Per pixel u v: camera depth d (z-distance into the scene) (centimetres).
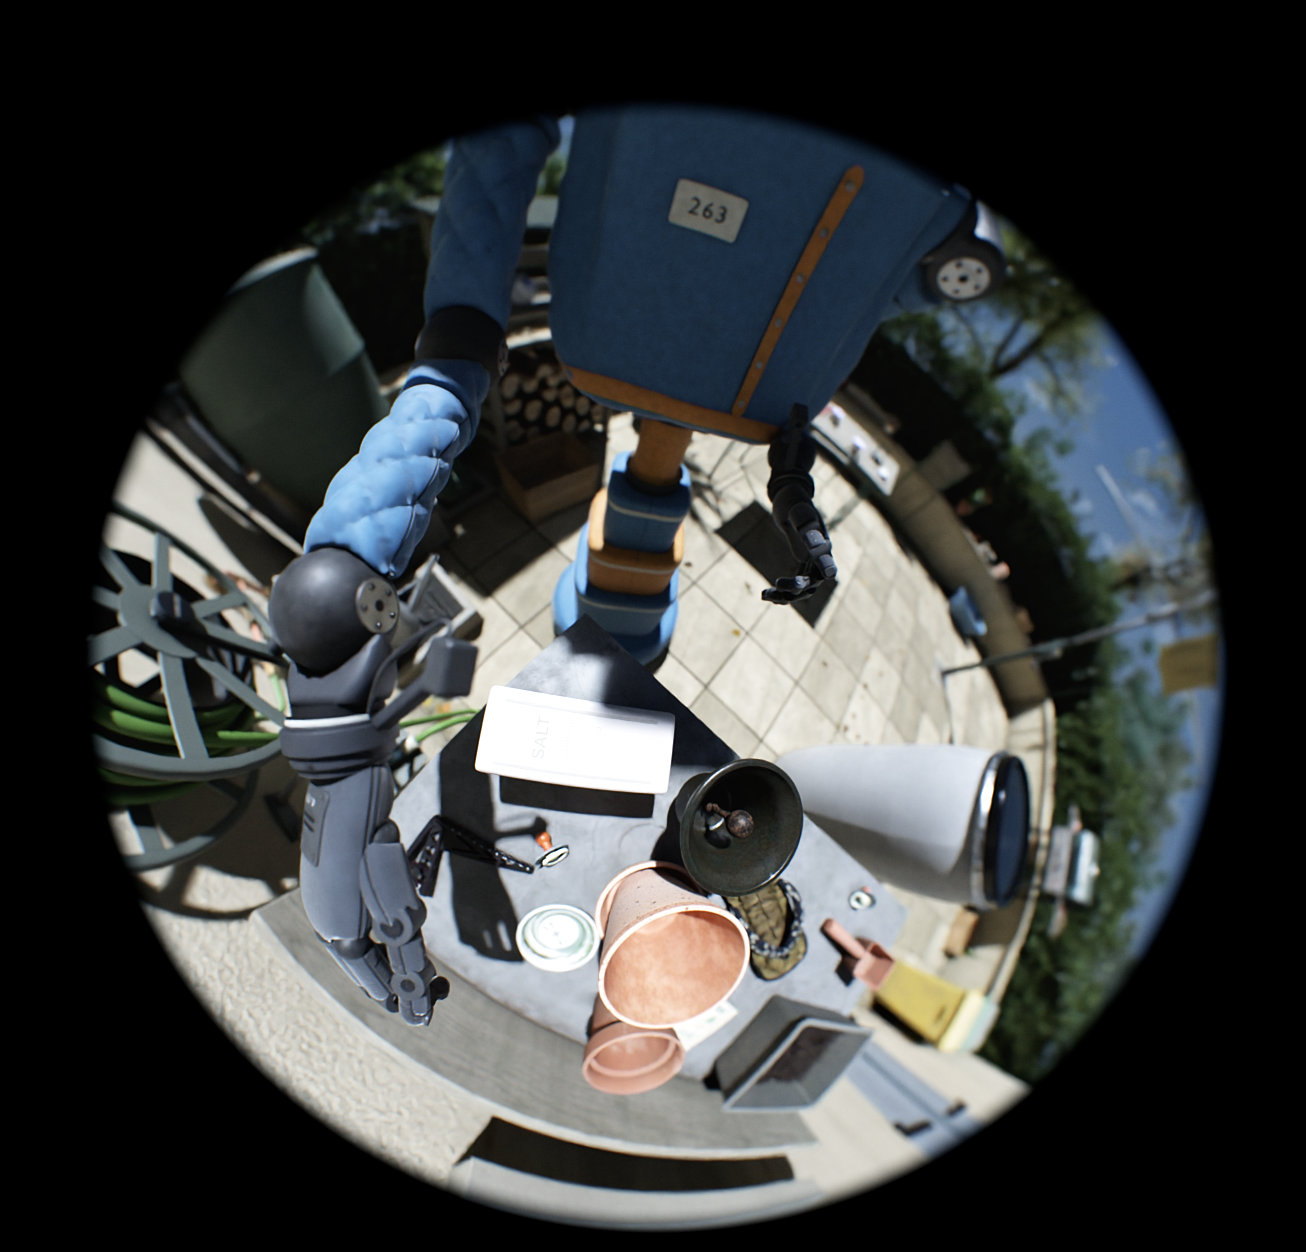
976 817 39.6
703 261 12.7
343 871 7.3
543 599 119.9
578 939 24.5
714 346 20.3
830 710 145.7
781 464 29.8
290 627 7.4
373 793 9.8
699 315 17.5
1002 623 205.2
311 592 7.8
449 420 15.0
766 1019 24.3
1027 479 128.9
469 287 10.9
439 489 16.0
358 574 9.7
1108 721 122.8
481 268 9.8
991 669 240.2
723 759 35.6
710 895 30.5
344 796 8.7
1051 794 153.6
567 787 30.0
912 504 212.5
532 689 31.7
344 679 9.5
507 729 23.2
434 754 77.8
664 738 26.6
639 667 35.8
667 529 58.4
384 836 9.7
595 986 23.8
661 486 49.5
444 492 108.3
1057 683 200.9
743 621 144.1
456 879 23.9
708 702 127.7
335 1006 7.6
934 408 158.7
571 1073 15.3
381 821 9.9
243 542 36.9
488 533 120.6
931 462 169.8
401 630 80.6
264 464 32.8
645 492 51.2
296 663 9.2
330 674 9.5
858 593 179.8
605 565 66.2
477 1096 8.1
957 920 135.5
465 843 24.8
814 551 24.7
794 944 27.8
